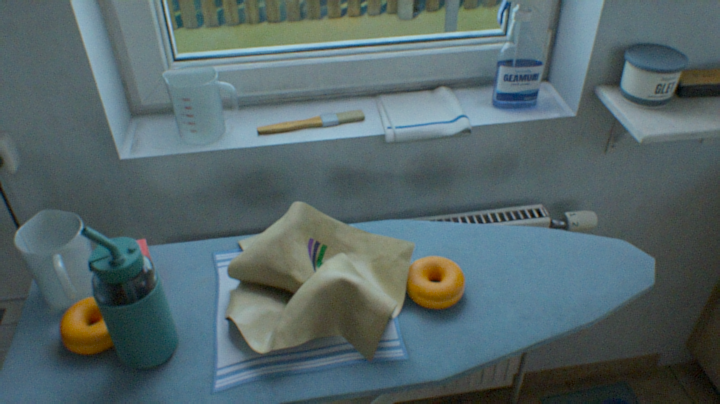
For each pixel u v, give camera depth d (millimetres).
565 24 1268
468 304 973
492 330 933
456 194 1348
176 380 870
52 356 903
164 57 1201
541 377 1846
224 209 1275
